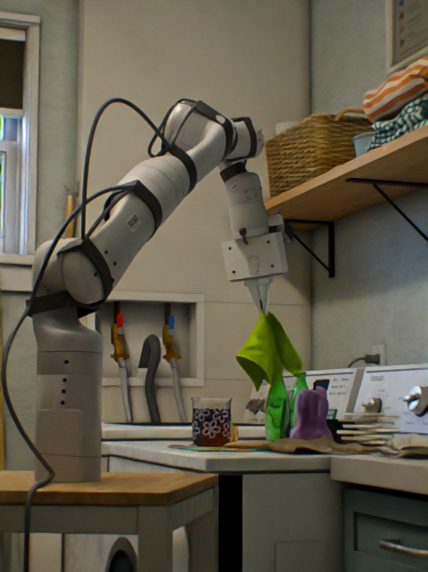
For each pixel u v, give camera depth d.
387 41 2.977
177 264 3.312
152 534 1.312
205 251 3.346
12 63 3.313
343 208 3.082
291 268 3.437
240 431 2.550
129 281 3.257
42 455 1.485
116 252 1.549
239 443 1.984
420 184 2.726
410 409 2.279
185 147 1.829
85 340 1.506
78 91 3.331
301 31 3.530
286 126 3.342
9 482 1.471
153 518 1.314
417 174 2.626
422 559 1.564
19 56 3.320
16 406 3.199
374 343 3.031
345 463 1.750
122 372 3.175
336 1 3.361
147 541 1.312
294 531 1.781
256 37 3.475
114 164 3.277
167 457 1.947
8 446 3.180
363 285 3.108
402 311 2.886
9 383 3.199
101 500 1.327
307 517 1.791
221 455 1.787
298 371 2.176
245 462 1.764
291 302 3.425
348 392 2.650
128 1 3.343
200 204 3.356
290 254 3.440
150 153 1.918
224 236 3.372
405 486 1.563
